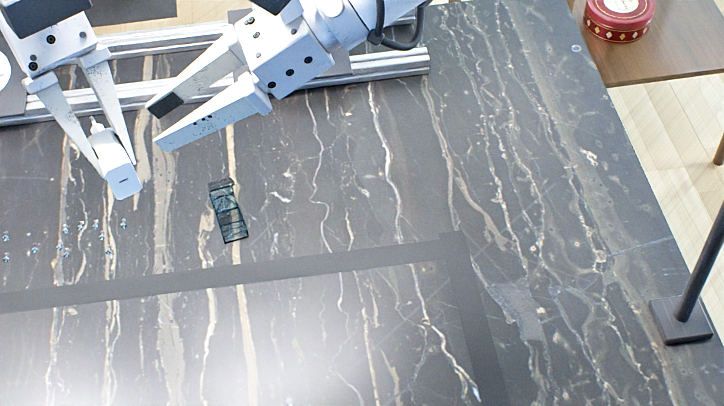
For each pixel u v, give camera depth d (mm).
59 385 1132
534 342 1147
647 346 1138
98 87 882
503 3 1554
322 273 1222
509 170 1323
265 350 1153
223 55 899
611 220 1261
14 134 1402
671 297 1167
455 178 1317
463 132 1372
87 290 1218
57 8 767
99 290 1218
